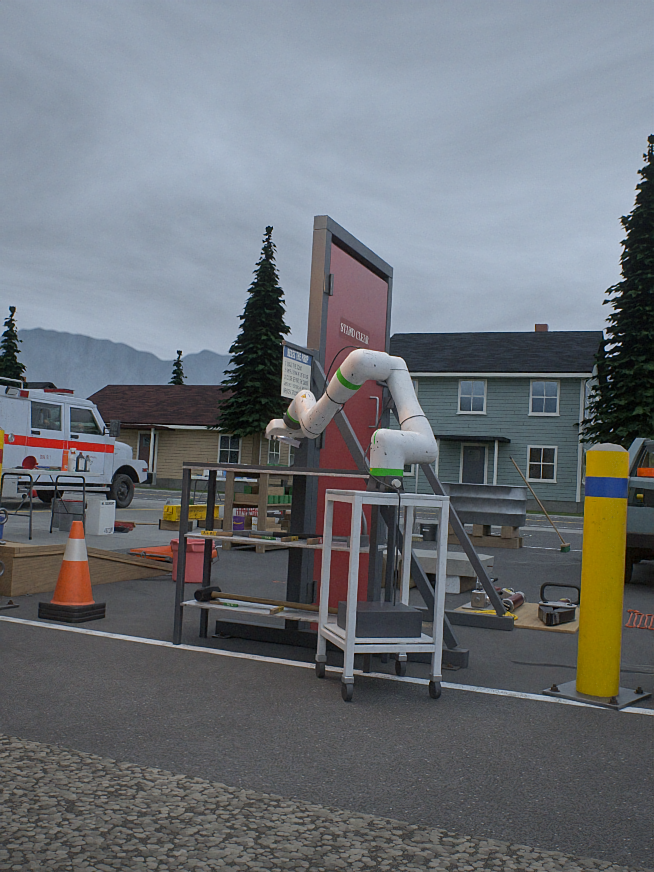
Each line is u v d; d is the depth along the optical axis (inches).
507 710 121.35
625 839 76.75
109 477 655.24
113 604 197.13
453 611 196.07
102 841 70.84
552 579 306.49
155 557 286.44
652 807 85.08
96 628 166.41
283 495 370.11
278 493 370.86
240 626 165.36
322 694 125.36
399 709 119.17
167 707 113.54
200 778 87.52
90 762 90.14
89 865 66.24
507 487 458.84
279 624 183.43
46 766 87.95
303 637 160.16
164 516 452.01
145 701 115.83
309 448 163.10
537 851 73.51
